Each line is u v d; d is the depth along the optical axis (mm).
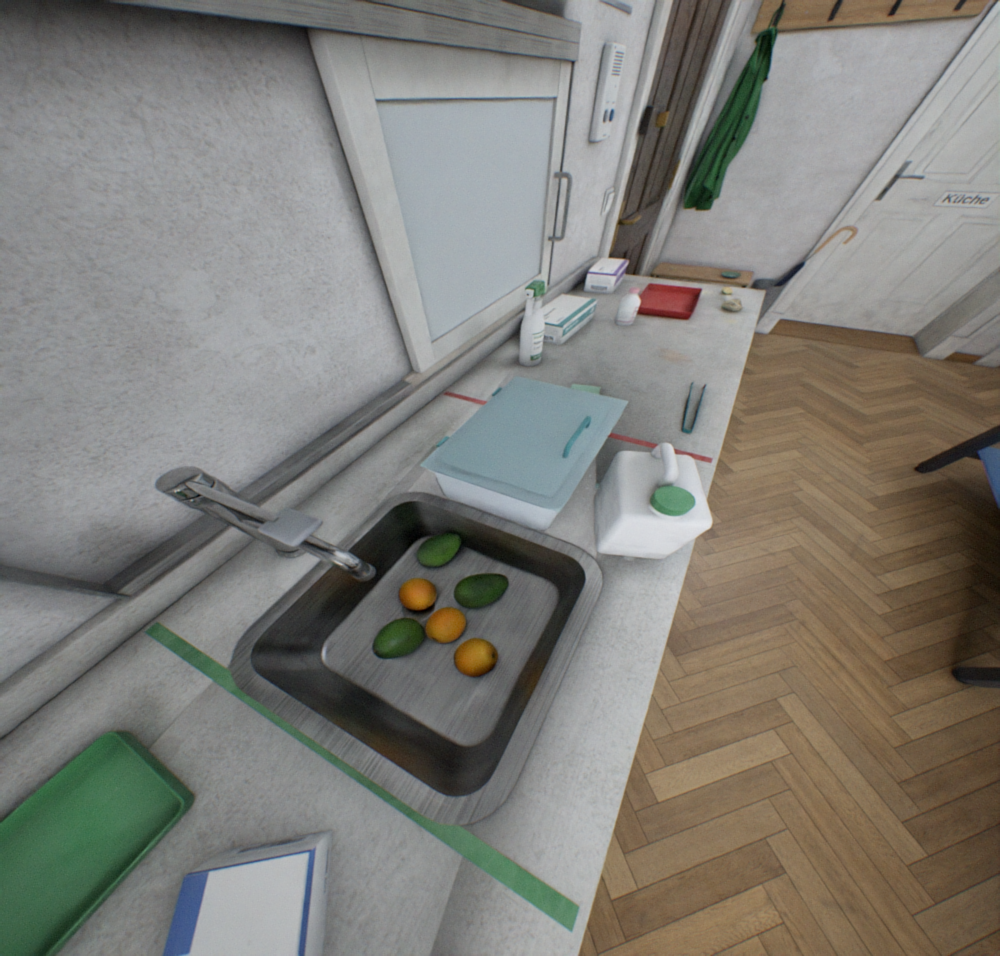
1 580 344
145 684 424
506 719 466
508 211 736
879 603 1268
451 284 690
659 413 767
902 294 2458
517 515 540
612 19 757
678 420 749
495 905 301
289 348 484
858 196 1942
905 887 815
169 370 379
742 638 1196
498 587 606
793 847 862
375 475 657
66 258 285
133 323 337
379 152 437
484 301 822
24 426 309
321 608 550
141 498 415
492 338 933
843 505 1572
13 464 314
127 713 404
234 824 339
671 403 791
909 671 1117
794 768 963
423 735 476
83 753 363
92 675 433
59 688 417
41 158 254
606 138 943
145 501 420
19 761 376
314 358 525
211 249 361
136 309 334
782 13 1566
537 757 369
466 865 318
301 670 505
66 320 300
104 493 382
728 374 868
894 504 1569
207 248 358
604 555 531
